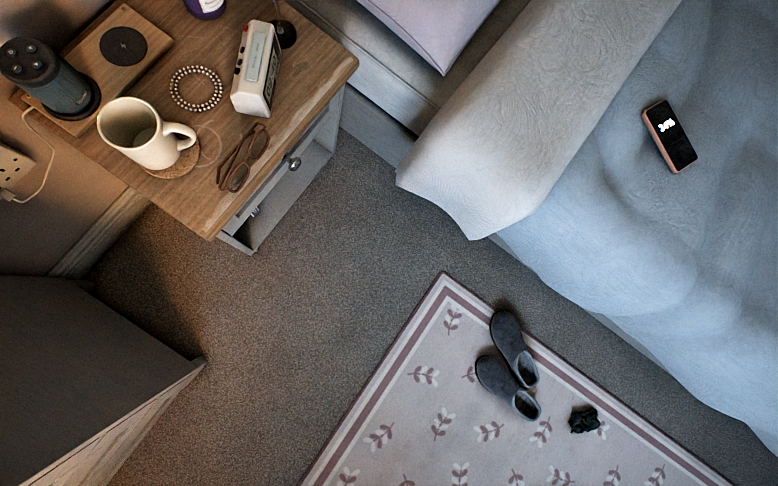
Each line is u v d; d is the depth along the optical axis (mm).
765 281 803
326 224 1221
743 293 778
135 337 929
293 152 774
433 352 1228
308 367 1156
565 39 706
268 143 632
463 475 1196
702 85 841
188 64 630
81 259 1014
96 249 1039
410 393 1198
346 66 681
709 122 805
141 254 1111
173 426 1070
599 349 1344
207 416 1089
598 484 1274
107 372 706
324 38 680
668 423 1357
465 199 735
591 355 1335
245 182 623
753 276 810
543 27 700
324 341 1175
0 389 502
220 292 1137
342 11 792
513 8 860
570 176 730
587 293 887
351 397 1168
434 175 717
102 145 590
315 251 1204
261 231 1067
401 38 748
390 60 802
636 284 785
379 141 1108
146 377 783
